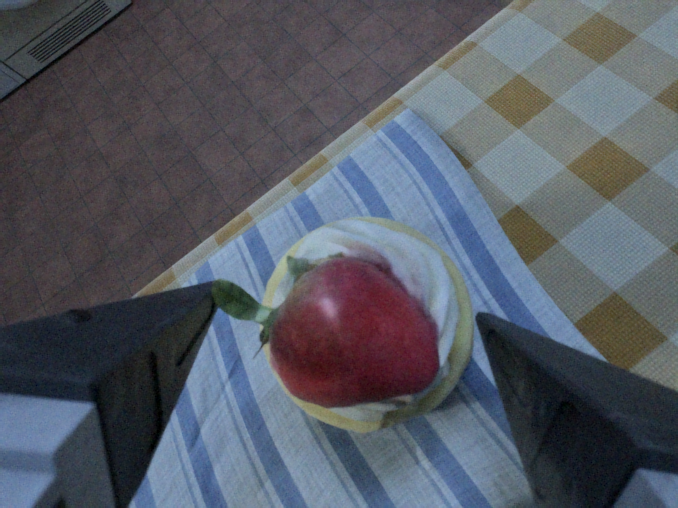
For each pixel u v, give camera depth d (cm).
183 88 141.6
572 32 17.2
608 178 15.0
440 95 17.7
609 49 16.6
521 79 17.0
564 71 16.7
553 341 9.0
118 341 6.2
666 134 15.0
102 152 140.1
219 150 129.3
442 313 9.8
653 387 7.0
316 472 13.8
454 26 124.6
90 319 7.0
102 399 5.3
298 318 8.8
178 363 8.2
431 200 16.0
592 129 15.7
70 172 140.3
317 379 8.6
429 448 13.3
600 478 5.8
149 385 6.9
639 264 13.8
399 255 10.7
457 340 10.6
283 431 14.5
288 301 9.3
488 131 16.6
